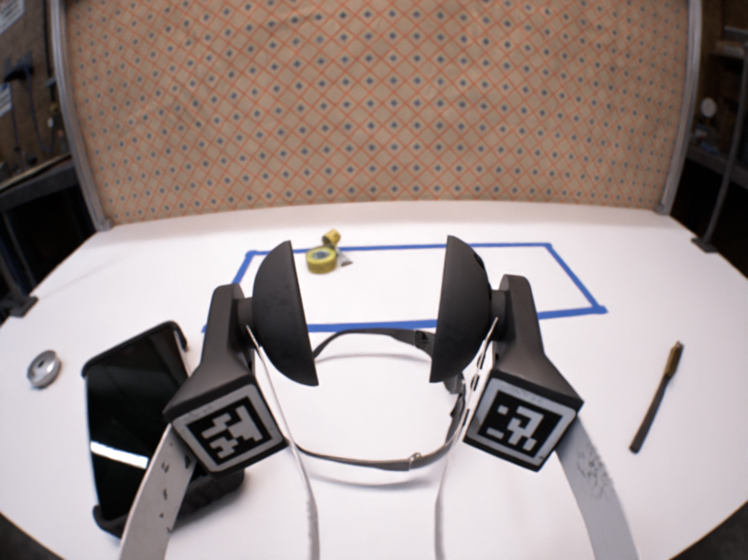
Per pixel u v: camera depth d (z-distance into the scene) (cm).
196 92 54.7
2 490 13.7
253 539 18.2
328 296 43.3
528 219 62.6
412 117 60.5
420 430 26.8
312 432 26.8
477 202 69.9
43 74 97.1
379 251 52.7
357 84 56.5
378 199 70.5
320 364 33.6
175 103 55.4
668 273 45.1
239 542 17.8
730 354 27.5
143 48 47.0
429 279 45.9
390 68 54.8
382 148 64.1
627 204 70.4
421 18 48.9
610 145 61.8
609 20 44.6
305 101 58.0
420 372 32.4
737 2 57.3
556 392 5.0
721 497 13.8
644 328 34.6
